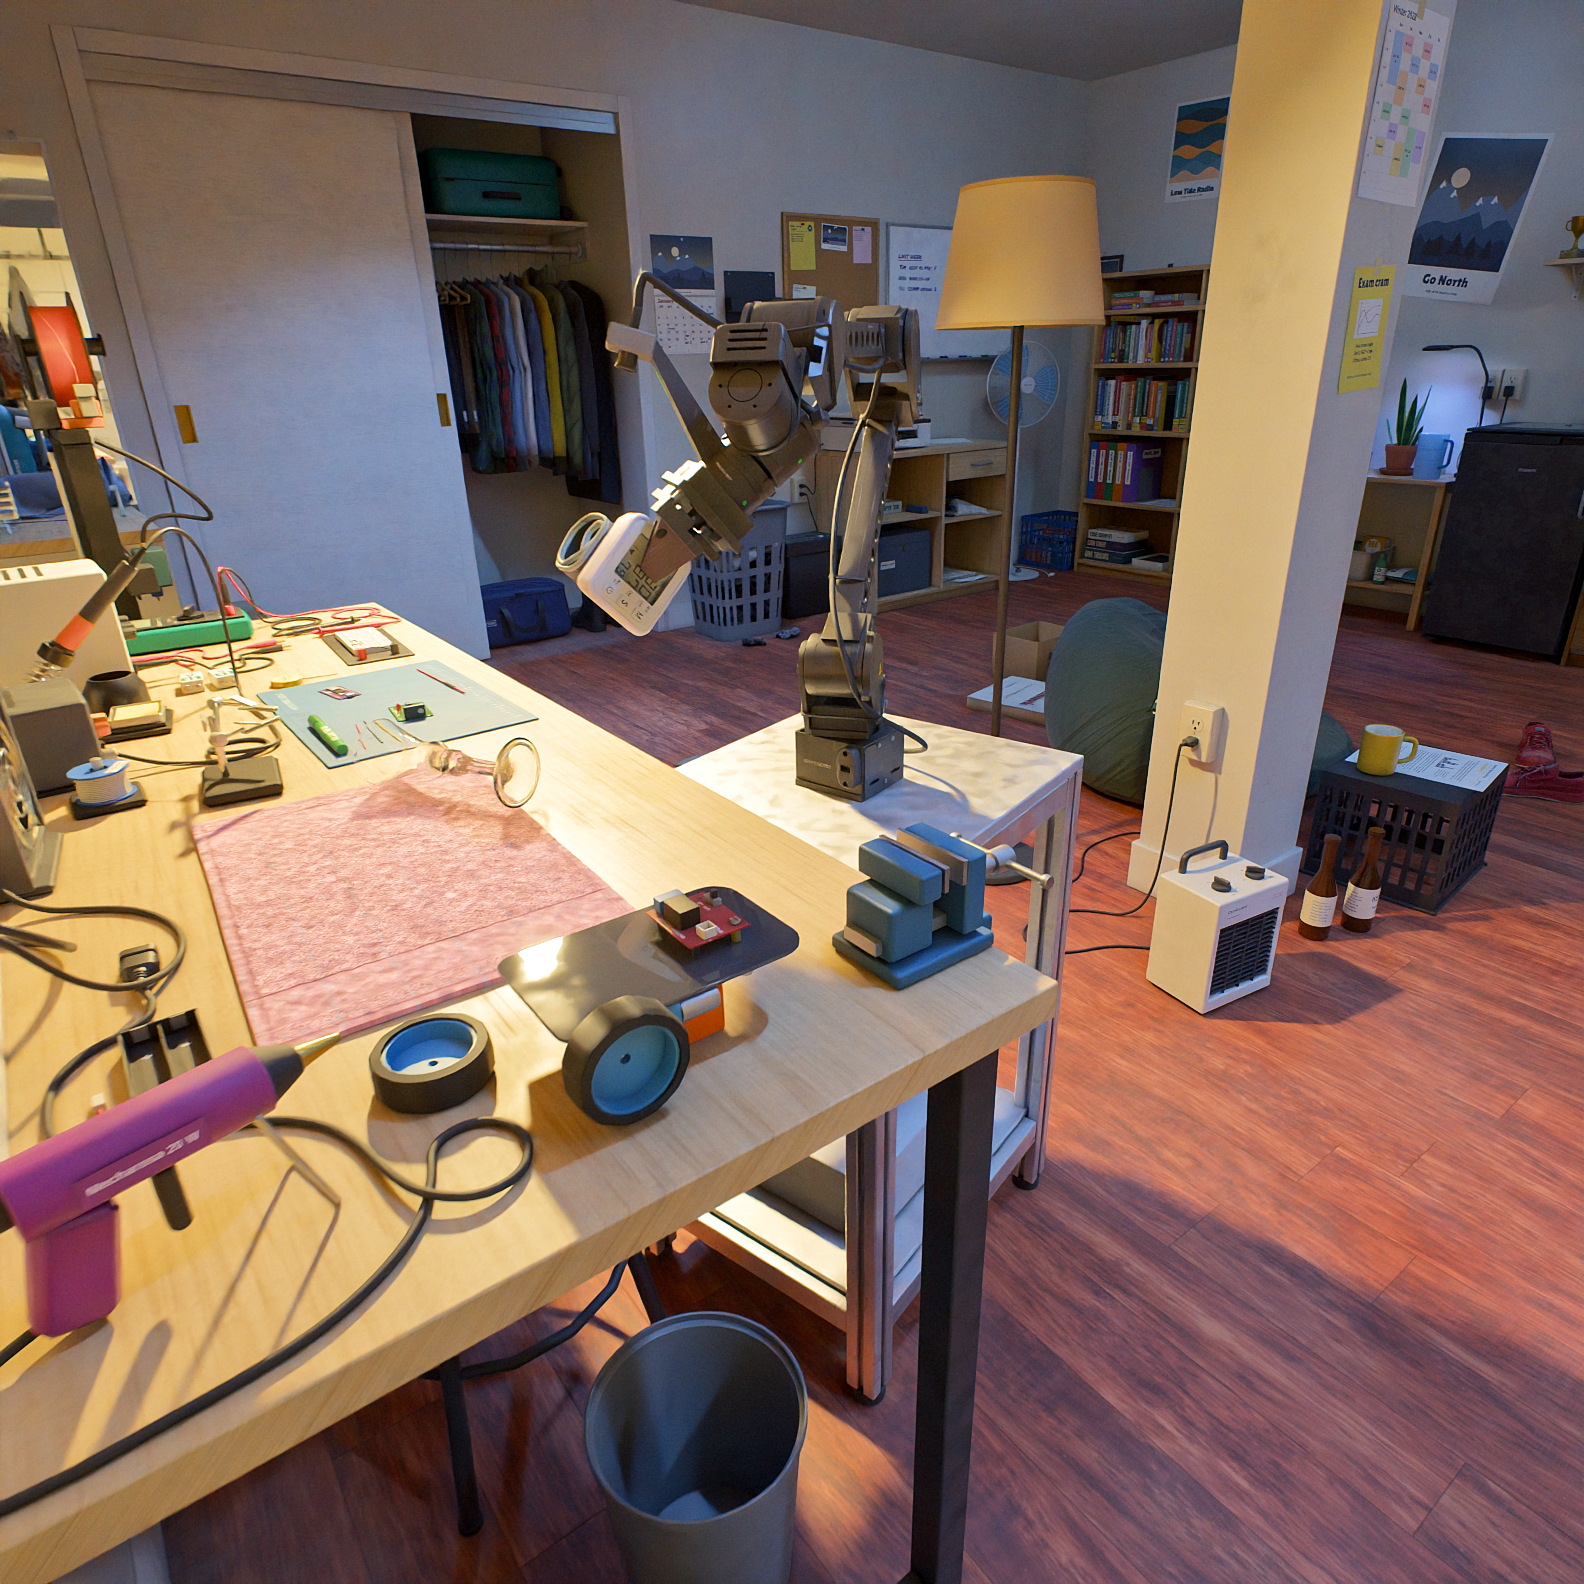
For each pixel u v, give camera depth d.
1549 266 3.924
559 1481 1.137
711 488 0.775
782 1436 1.034
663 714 3.597
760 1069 0.576
